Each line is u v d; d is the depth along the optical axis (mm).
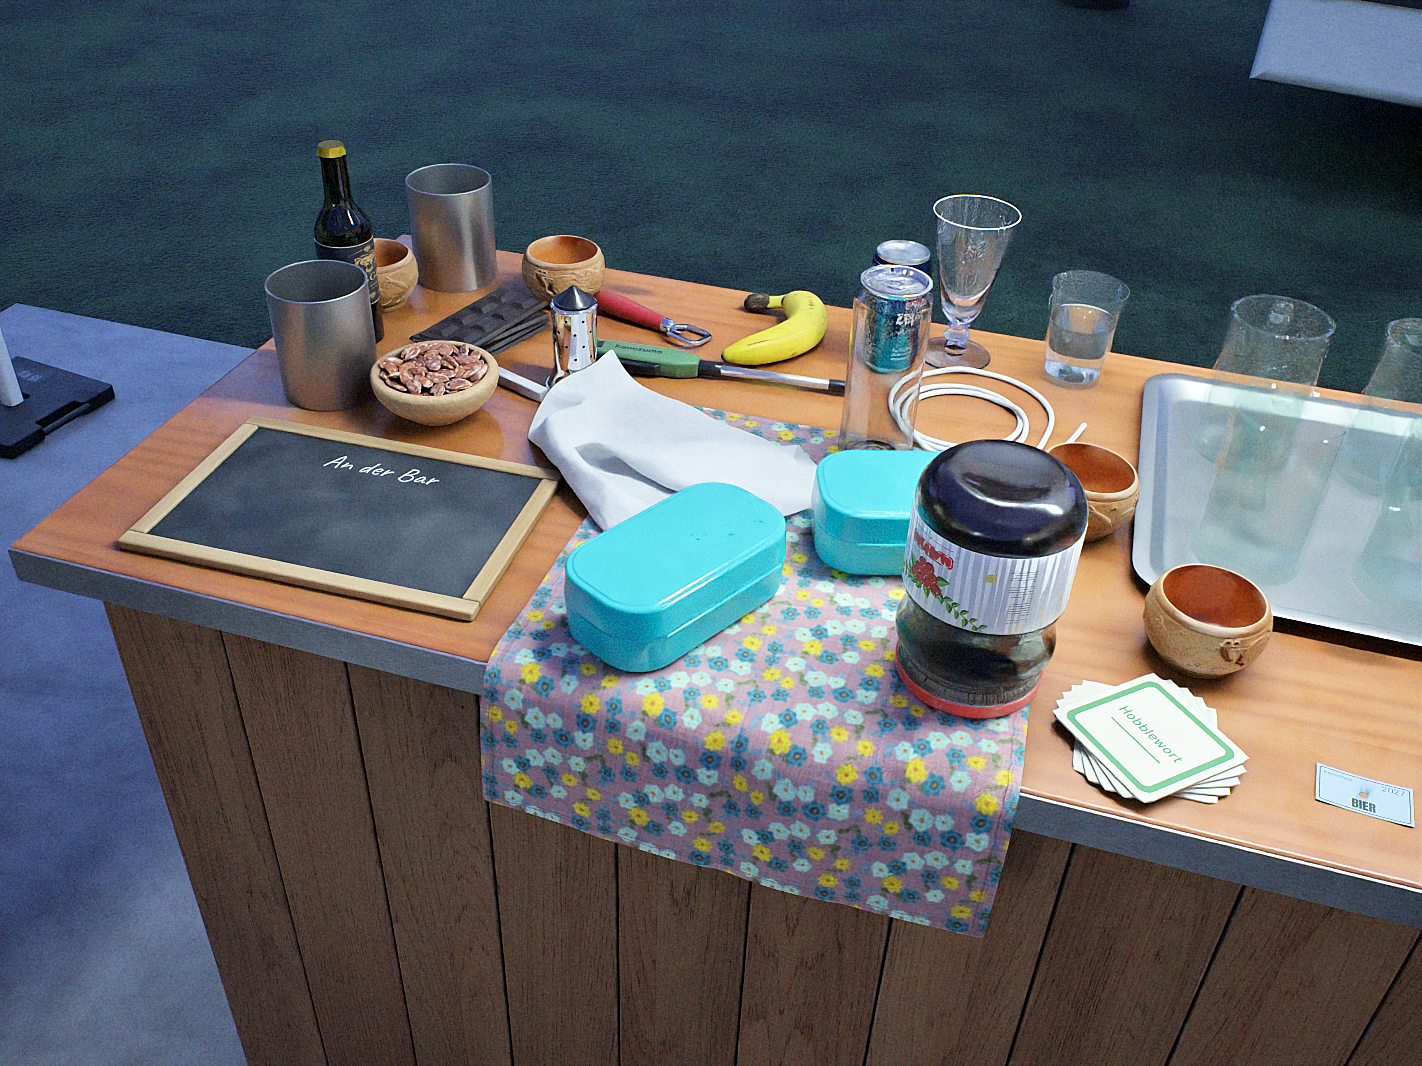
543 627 959
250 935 1354
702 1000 1178
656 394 1242
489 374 1175
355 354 1180
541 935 1195
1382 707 926
